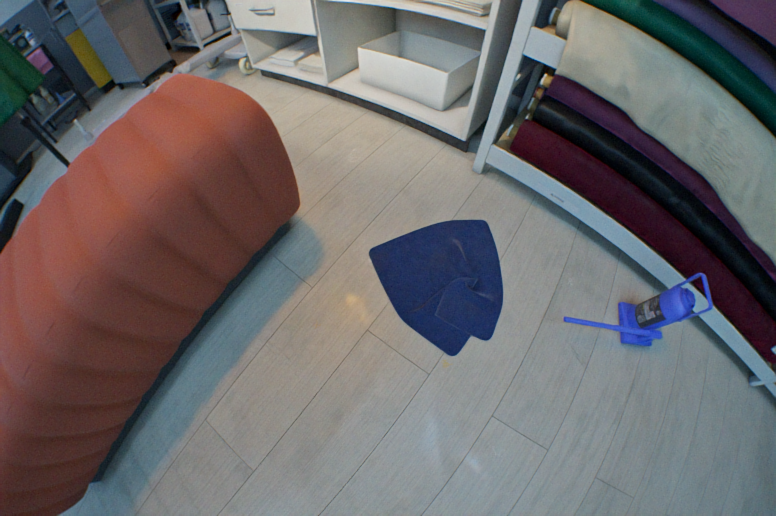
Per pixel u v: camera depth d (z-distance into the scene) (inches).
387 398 23.85
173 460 19.78
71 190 12.16
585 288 28.43
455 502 19.57
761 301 17.45
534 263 29.75
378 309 27.46
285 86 46.09
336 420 22.89
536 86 36.21
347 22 32.91
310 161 36.18
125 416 17.45
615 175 24.51
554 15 15.91
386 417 23.11
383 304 27.68
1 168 34.31
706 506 14.81
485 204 33.15
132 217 12.44
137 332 15.30
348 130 39.05
